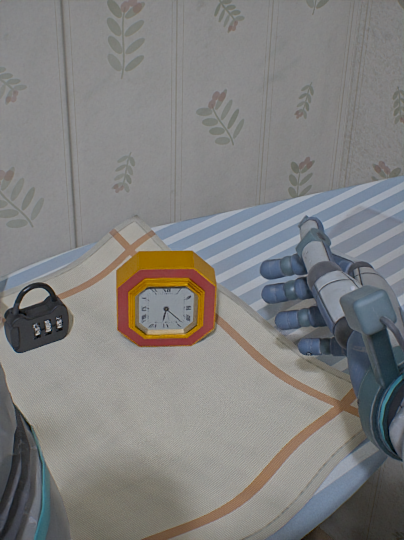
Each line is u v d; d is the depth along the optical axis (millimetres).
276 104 1121
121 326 761
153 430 702
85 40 897
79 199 984
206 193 1112
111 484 661
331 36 1131
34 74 876
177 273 736
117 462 677
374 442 523
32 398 726
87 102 932
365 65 1167
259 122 1116
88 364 758
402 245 901
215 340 785
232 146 1104
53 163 939
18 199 931
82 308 814
